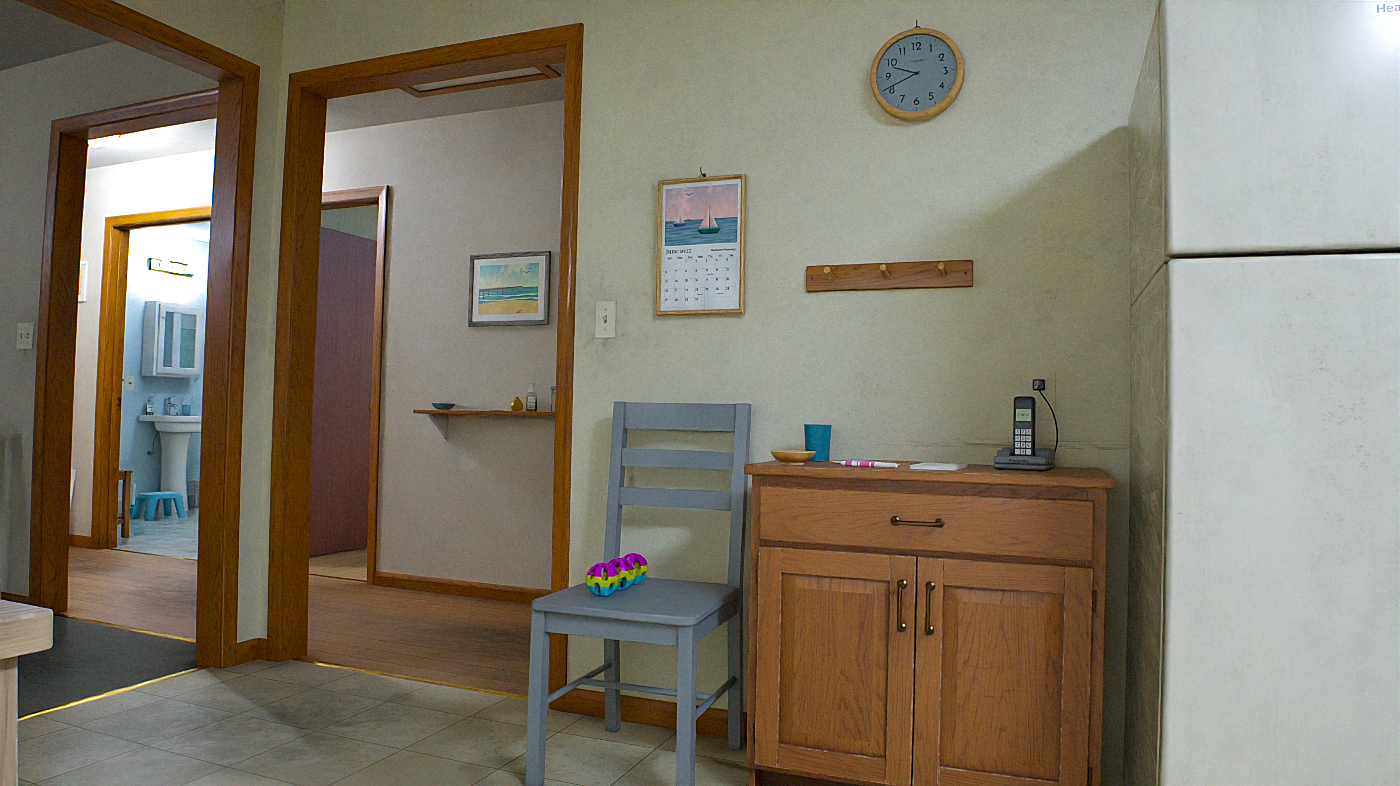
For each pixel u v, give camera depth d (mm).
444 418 4481
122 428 7356
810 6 2544
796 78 2551
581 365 2759
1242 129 1479
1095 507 1859
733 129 2613
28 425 3725
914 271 2393
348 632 3617
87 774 2090
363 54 3128
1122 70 2239
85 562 4966
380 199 4718
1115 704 2185
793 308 2526
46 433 3686
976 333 2345
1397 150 1393
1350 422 1404
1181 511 1491
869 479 2002
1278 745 1420
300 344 3231
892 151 2444
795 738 2052
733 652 2422
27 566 3694
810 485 2080
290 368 3187
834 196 2497
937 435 2370
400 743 2409
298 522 3223
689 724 2024
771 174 2566
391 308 4670
